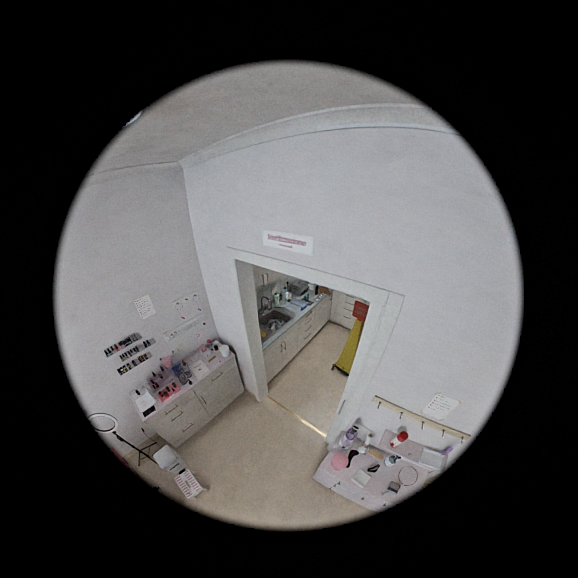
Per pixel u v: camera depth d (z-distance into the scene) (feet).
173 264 5.292
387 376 3.170
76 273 3.084
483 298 1.737
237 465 5.624
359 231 2.491
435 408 2.707
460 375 2.235
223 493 4.614
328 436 6.059
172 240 5.029
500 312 1.613
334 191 2.454
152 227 4.430
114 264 3.882
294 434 6.803
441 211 1.737
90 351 3.707
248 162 3.106
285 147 2.562
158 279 5.038
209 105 1.485
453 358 2.248
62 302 2.875
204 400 6.152
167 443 5.968
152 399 4.911
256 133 2.587
